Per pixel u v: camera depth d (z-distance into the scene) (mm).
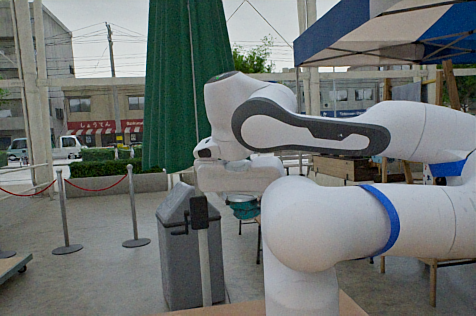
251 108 533
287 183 478
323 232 366
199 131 1208
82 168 6845
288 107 574
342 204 403
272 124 528
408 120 542
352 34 3684
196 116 1215
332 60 3798
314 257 370
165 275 2181
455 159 537
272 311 480
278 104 543
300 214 374
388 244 422
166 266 2104
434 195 446
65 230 3436
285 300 463
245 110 538
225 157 680
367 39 3816
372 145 534
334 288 476
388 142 537
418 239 430
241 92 624
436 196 445
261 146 553
